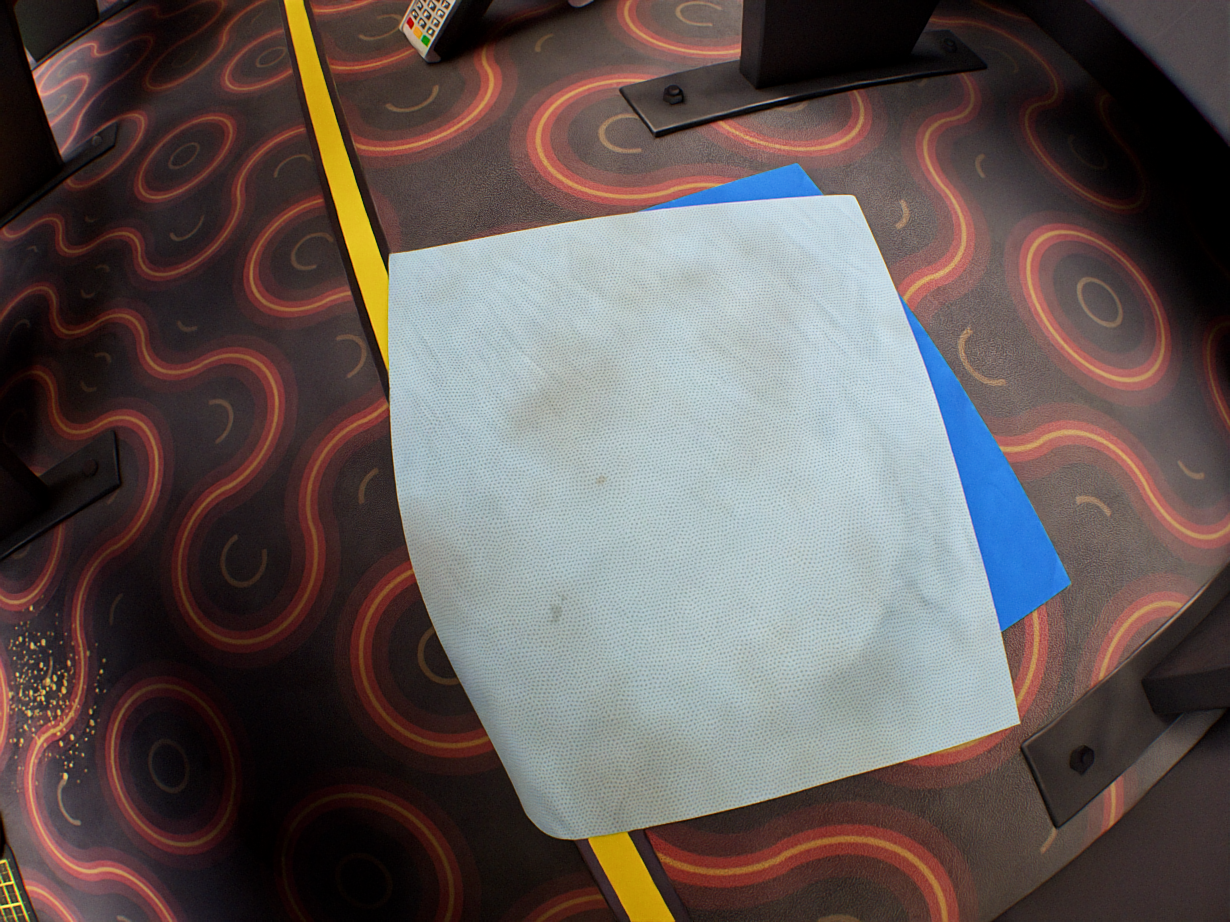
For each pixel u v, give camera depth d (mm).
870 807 389
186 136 783
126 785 509
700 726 405
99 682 541
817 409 470
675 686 413
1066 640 421
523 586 431
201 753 527
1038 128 589
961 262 521
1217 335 512
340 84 593
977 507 452
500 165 547
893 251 522
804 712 400
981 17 661
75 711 529
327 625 571
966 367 488
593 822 382
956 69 604
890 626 410
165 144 780
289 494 609
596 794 388
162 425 632
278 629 568
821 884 373
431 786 528
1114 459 466
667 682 414
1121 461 466
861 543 423
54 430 631
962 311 505
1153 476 462
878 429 463
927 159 560
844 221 528
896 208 538
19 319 687
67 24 903
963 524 445
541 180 541
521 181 540
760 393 475
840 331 493
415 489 451
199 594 576
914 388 479
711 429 467
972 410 476
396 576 586
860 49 562
